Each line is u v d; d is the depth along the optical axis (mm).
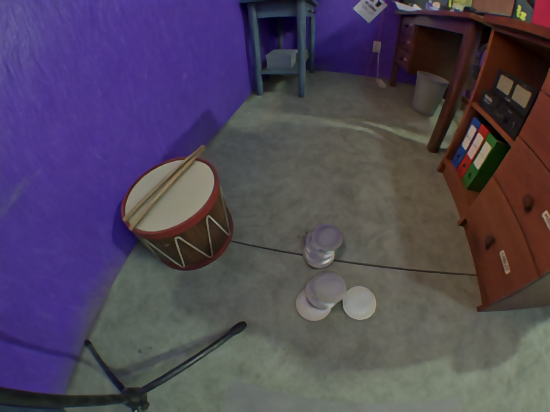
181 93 798
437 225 658
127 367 401
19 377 175
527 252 278
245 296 558
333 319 497
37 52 220
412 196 762
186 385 387
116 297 547
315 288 531
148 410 325
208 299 554
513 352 289
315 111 1295
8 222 242
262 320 510
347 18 1531
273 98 1485
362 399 344
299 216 737
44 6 174
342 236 625
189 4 642
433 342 403
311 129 1134
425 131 1117
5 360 158
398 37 1340
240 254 651
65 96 338
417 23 951
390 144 1015
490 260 414
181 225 467
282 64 1371
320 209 752
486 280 410
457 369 330
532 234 271
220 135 1152
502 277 348
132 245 672
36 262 314
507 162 381
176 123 817
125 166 601
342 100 1423
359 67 1888
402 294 515
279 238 682
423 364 370
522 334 311
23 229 282
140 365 411
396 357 401
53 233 367
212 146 1080
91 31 331
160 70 642
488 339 353
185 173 600
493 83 436
